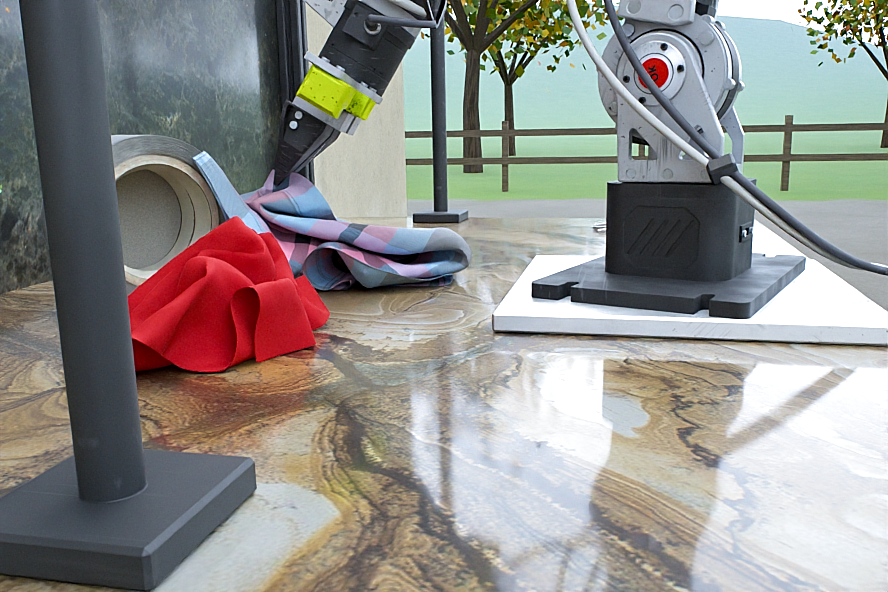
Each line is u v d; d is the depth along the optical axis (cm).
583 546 21.7
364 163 189.3
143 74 75.1
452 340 43.4
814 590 19.5
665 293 44.4
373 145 196.2
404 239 59.3
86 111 20.2
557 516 23.4
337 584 20.1
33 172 61.6
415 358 40.0
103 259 21.0
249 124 96.3
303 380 36.8
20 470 27.3
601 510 23.7
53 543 20.1
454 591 19.7
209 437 30.0
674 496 24.5
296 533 22.7
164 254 58.2
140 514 21.4
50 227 20.7
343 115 57.2
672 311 43.7
